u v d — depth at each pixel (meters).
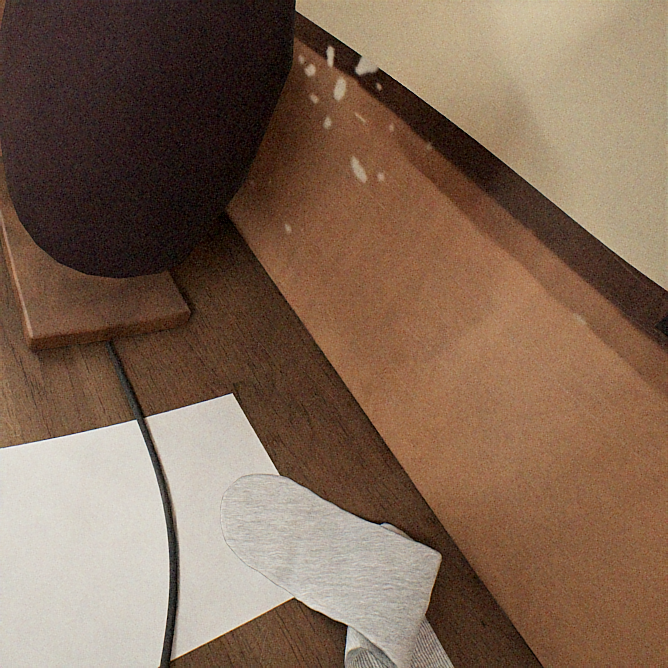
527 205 0.306
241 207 0.625
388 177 0.422
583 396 0.263
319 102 0.499
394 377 0.407
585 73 0.268
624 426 0.244
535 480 0.285
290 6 0.286
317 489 0.363
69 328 0.436
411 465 0.380
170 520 0.323
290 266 0.542
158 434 0.388
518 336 0.306
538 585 0.282
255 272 0.572
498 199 0.327
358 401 0.444
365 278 0.445
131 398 0.407
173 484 0.353
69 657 0.245
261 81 0.287
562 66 0.281
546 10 0.289
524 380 0.299
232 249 0.598
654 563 0.235
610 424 0.249
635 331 0.241
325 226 0.494
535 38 0.297
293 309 0.536
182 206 0.340
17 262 0.488
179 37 0.266
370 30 0.436
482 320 0.334
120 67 0.278
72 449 0.364
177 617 0.272
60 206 0.347
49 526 0.310
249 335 0.494
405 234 0.405
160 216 0.341
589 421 0.259
